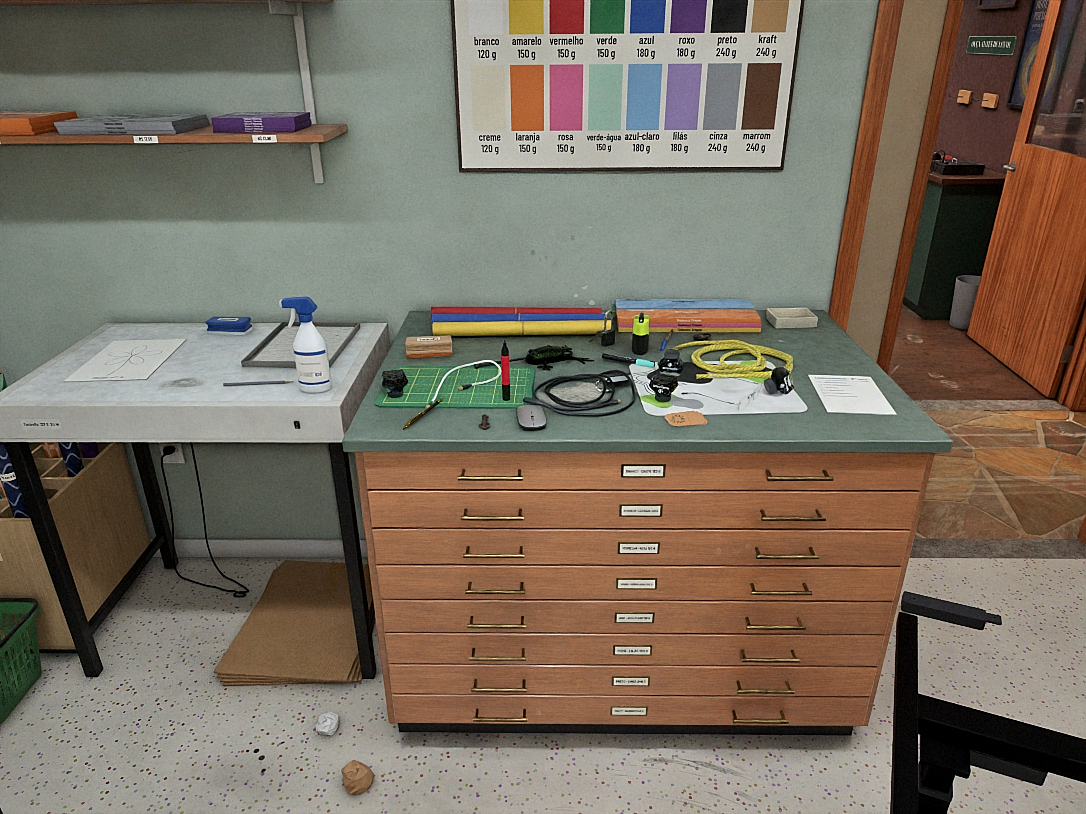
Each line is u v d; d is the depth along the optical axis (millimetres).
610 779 1967
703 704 1951
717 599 1805
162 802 1917
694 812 1882
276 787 1953
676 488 1676
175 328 2374
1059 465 3375
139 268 2363
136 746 2069
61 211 2291
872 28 2048
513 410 1745
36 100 2158
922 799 1301
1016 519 3007
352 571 2109
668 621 1836
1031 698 2197
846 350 2060
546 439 1619
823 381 1873
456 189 2246
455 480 1675
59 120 2062
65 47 2098
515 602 1818
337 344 2229
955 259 4921
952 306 4951
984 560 2771
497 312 2265
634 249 2314
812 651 1870
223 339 2284
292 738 2089
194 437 1910
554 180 2231
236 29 2072
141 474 2592
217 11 2054
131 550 2658
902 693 1327
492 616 1838
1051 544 2853
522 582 1790
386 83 2125
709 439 1614
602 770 1992
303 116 2046
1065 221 3852
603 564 1768
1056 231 3923
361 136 2186
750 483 1668
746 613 1822
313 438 1906
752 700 1942
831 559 1751
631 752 2041
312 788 1950
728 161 2189
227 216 2290
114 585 2555
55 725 2135
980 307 4653
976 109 5159
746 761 2013
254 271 2362
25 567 2217
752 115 2135
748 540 1732
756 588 1790
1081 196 3732
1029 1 4586
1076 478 3275
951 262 4929
